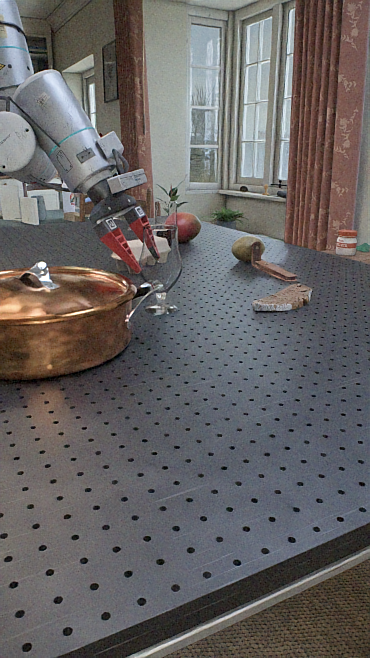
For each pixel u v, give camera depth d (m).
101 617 0.305
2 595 0.317
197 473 0.443
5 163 0.809
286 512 0.395
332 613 1.221
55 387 0.605
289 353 0.714
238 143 4.390
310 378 0.634
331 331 0.804
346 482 0.431
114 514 0.392
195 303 0.951
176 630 0.320
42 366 0.608
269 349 0.728
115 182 0.797
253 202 4.227
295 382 0.623
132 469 0.448
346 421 0.531
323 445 0.487
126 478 0.436
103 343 0.649
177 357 0.697
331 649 1.128
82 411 0.549
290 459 0.464
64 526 0.378
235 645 1.139
